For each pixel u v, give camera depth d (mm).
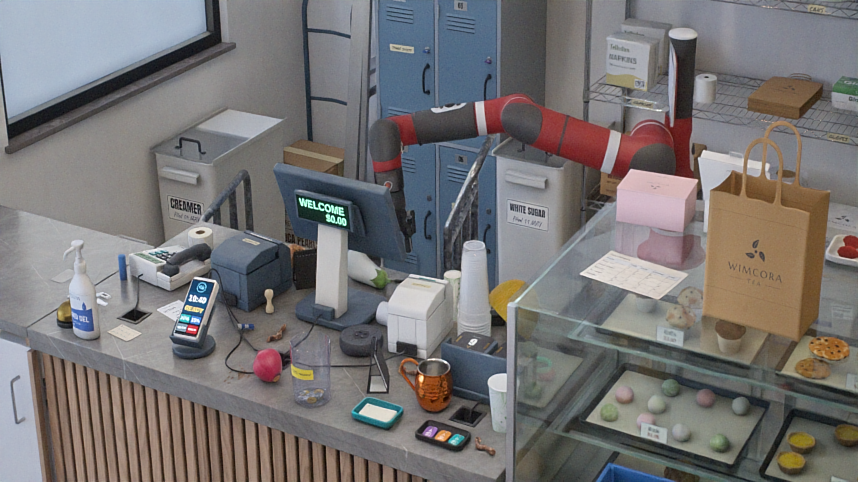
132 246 4369
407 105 5923
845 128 5476
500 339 3810
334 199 3757
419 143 4093
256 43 6311
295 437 3561
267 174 5967
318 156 6355
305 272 4086
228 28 6106
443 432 3382
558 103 6081
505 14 5602
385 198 3713
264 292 3995
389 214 3749
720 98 5699
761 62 5565
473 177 4860
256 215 5943
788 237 2867
